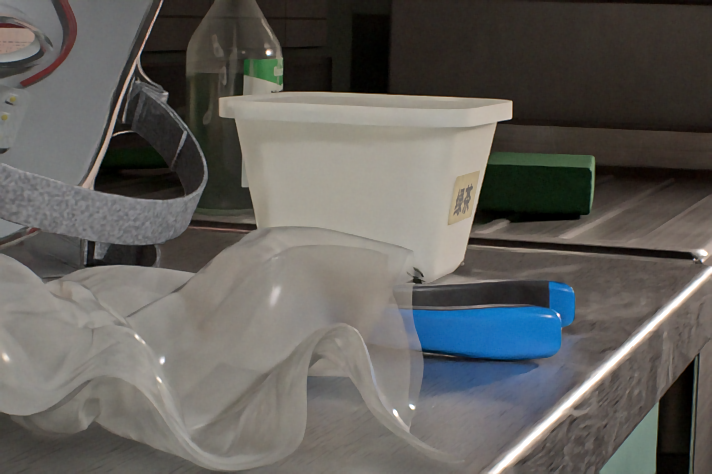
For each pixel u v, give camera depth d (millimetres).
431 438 476
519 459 469
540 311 581
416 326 588
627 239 923
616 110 2014
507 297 641
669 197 1211
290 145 724
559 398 530
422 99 798
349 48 2125
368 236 724
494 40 2048
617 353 607
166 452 453
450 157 718
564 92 2030
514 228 1012
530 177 1069
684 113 1992
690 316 757
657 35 1992
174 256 810
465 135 730
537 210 1071
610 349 610
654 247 878
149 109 714
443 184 720
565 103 2031
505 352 581
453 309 585
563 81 2029
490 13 2046
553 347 582
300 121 714
